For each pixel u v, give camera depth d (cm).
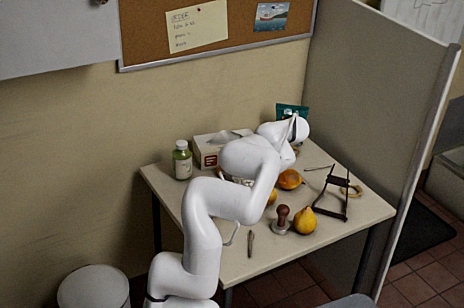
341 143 194.1
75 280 184.9
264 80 193.8
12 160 159.4
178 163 172.4
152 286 115.1
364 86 175.0
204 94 183.1
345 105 186.3
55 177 170.6
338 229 162.1
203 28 166.3
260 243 155.3
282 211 154.7
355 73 177.2
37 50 129.5
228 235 157.3
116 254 204.6
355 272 208.4
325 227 162.5
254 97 196.0
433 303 233.7
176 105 179.5
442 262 254.5
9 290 187.1
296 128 144.0
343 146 193.6
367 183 187.1
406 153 166.1
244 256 150.7
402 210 174.6
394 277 244.9
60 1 125.8
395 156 170.9
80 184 177.3
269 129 141.4
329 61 187.6
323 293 234.8
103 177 180.6
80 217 185.2
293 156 142.4
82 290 180.9
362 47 170.8
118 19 149.9
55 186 172.6
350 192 177.3
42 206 174.3
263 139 129.2
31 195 169.8
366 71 172.2
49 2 124.6
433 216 280.6
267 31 180.2
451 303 234.2
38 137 159.6
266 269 149.0
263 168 113.6
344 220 164.5
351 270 210.4
